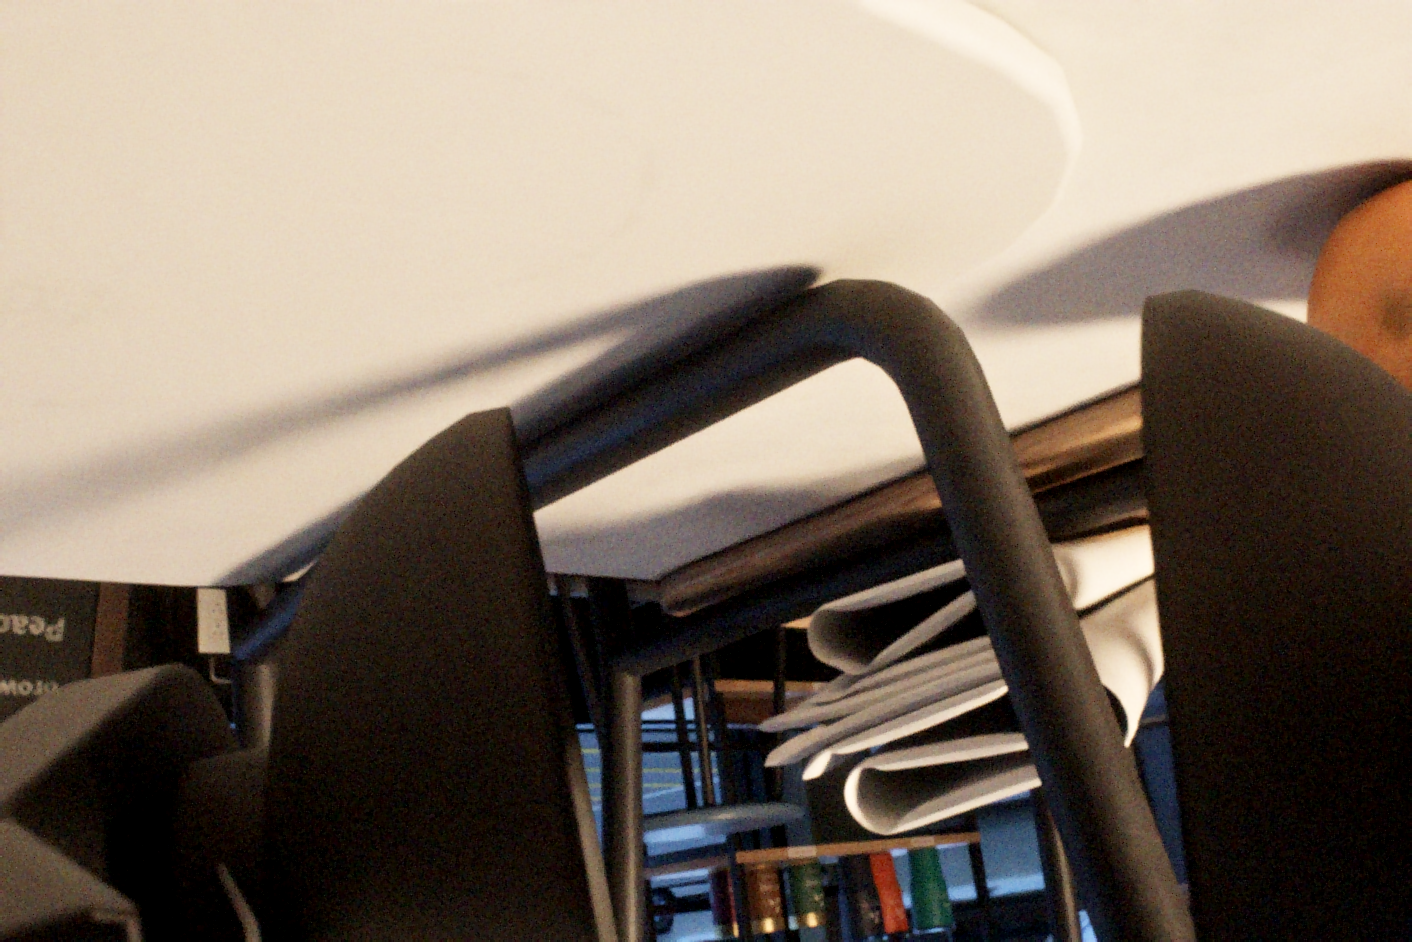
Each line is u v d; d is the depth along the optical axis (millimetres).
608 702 687
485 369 382
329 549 62
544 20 242
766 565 627
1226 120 327
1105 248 386
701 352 370
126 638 2354
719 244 329
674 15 245
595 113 271
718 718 2907
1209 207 370
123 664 2338
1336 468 50
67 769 51
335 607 57
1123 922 278
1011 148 303
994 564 302
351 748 53
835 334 337
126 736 58
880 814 499
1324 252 366
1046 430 519
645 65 258
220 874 59
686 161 292
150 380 362
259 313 334
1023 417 515
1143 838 282
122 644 2029
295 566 539
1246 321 57
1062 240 378
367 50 244
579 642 2496
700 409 373
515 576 53
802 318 343
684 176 298
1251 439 50
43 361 344
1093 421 505
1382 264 347
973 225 336
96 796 53
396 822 50
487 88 259
